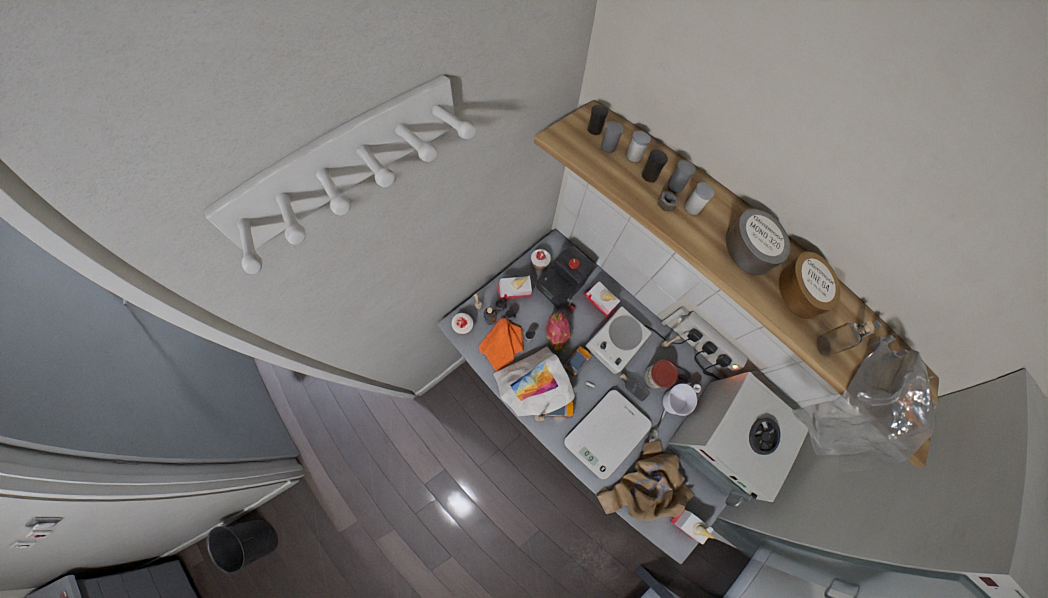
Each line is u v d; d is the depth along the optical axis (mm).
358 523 1042
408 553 972
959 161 198
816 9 290
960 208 210
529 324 967
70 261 166
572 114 683
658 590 693
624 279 1013
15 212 103
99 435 341
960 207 209
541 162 824
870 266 366
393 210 540
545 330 955
